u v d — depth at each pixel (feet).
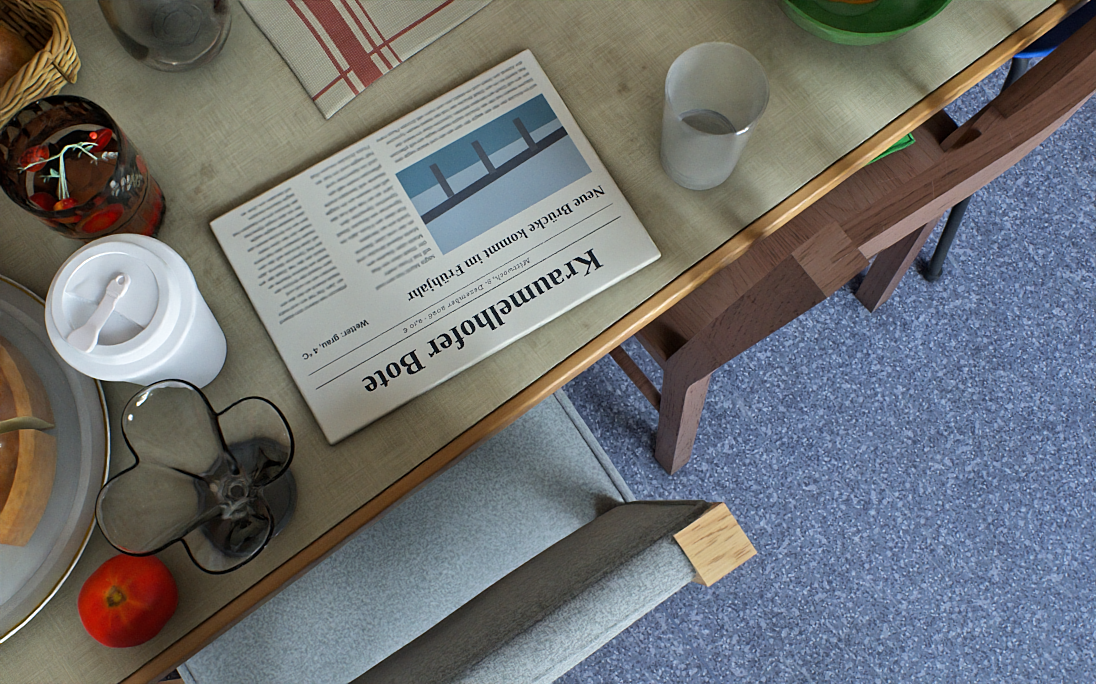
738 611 5.005
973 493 5.105
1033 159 5.458
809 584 5.026
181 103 2.952
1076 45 3.020
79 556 2.644
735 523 2.108
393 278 2.809
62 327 2.323
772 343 5.274
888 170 3.869
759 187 2.875
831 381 5.230
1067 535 5.057
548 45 2.973
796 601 5.011
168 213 2.884
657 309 2.813
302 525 2.702
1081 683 4.914
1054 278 5.323
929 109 2.918
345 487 2.721
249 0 3.008
